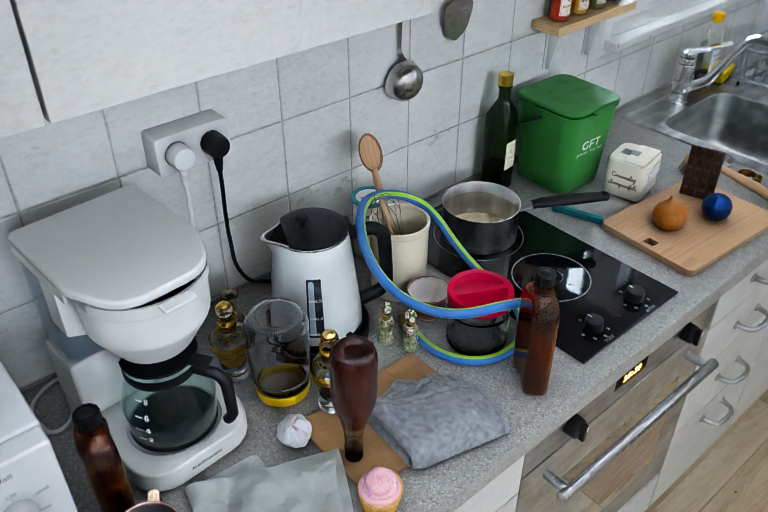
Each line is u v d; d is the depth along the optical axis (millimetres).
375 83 1393
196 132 1131
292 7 814
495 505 1191
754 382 2075
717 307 1516
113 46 702
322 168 1401
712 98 2107
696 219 1557
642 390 1439
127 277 879
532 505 1314
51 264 900
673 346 1444
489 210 1580
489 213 1584
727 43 1962
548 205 1482
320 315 1187
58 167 1057
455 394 1121
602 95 1609
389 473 986
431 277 1327
